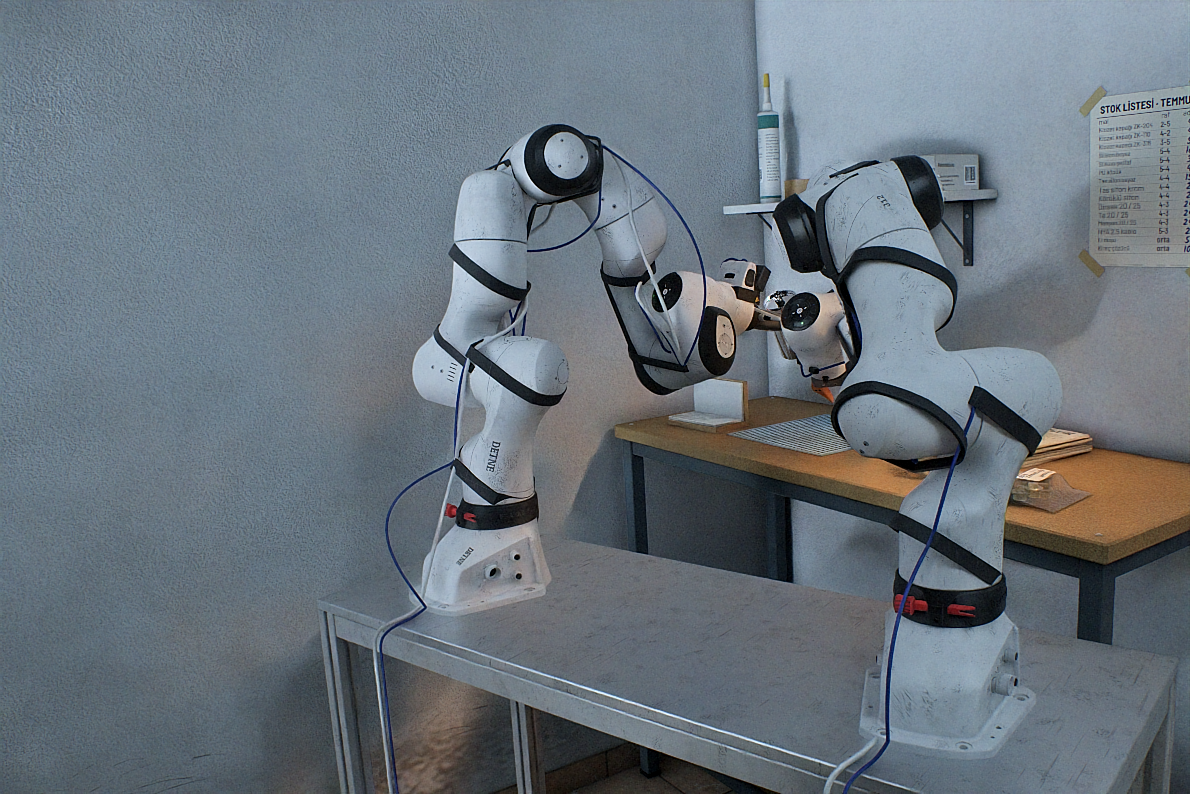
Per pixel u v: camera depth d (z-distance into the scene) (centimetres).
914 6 203.5
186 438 185.4
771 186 234.3
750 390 256.5
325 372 197.9
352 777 158.1
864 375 102.8
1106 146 173.2
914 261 108.9
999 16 187.3
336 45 191.3
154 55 174.6
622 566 162.2
